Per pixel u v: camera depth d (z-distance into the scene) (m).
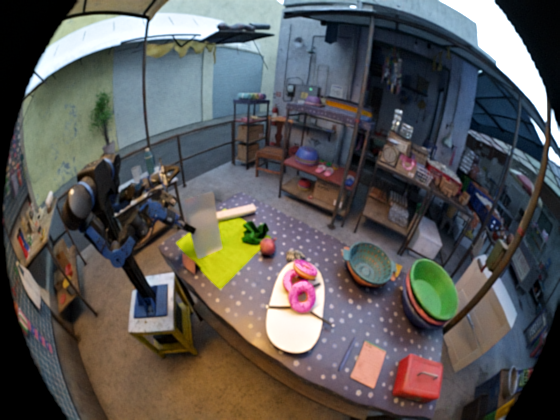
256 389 0.877
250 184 2.913
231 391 0.835
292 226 0.994
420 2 1.058
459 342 0.850
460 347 0.814
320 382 0.423
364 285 0.686
